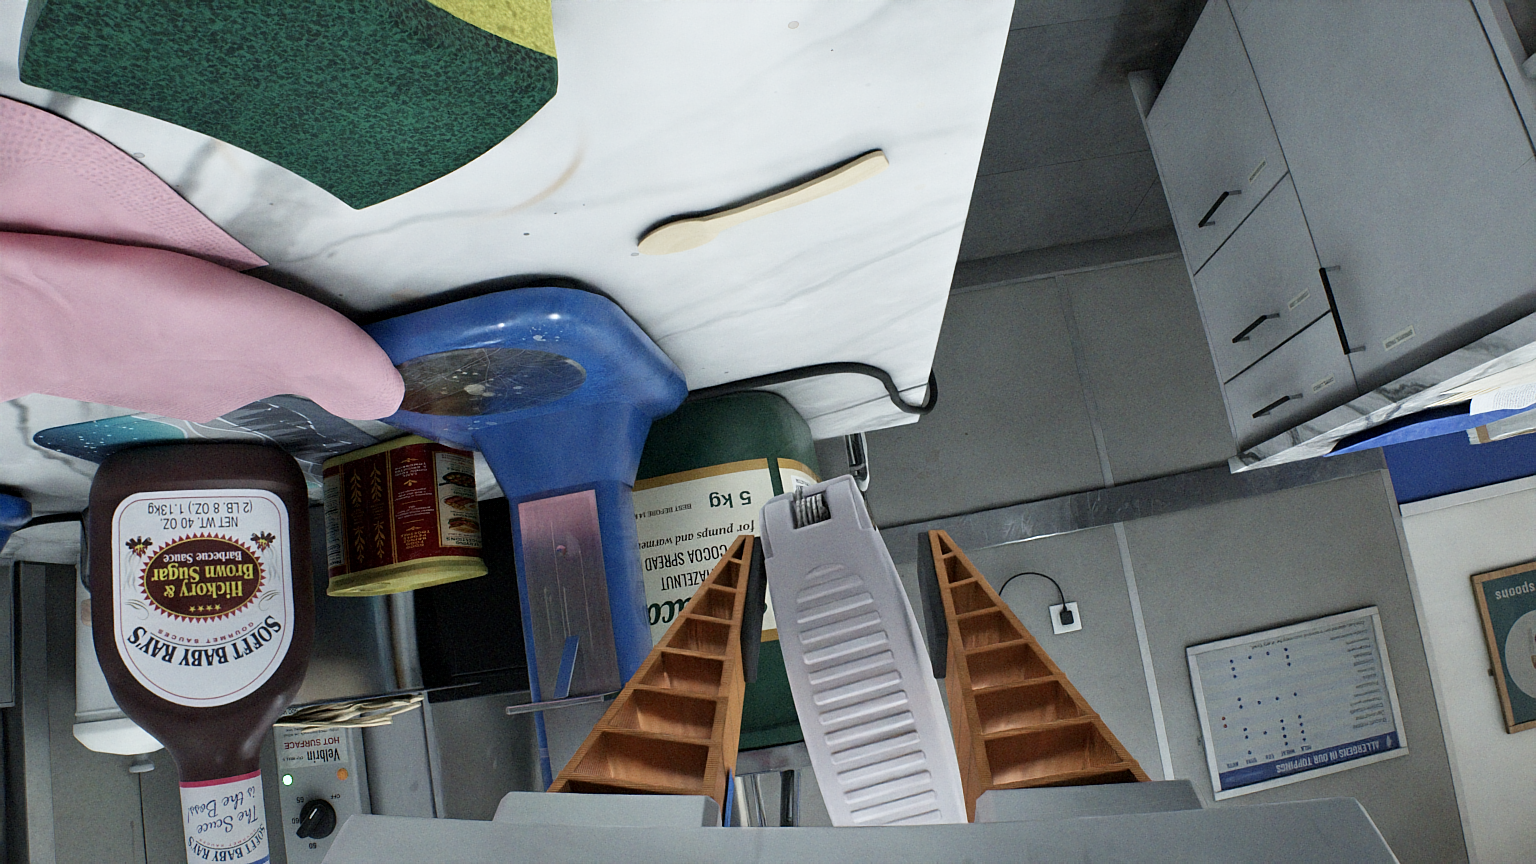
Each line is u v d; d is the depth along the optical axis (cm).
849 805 14.3
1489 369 95.4
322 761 77.9
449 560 48.3
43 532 56.5
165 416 39.0
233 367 34.3
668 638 13.6
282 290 27.3
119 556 39.7
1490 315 91.1
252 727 41.9
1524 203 82.8
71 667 67.5
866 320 44.3
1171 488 259.0
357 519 49.4
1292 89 122.3
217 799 40.3
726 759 11.8
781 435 53.0
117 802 69.2
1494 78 83.1
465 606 74.8
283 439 46.0
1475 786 235.5
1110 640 253.1
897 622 14.5
